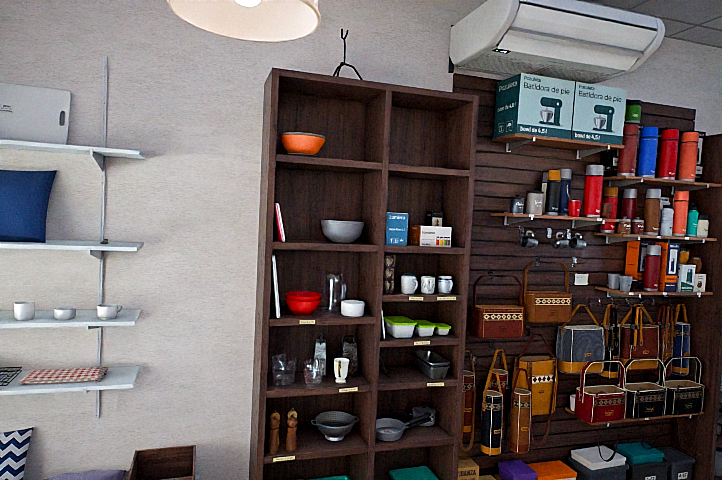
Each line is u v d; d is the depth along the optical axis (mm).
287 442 2606
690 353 3667
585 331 3276
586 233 3445
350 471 2998
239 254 2753
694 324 3644
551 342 3405
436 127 3065
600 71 2982
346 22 2865
